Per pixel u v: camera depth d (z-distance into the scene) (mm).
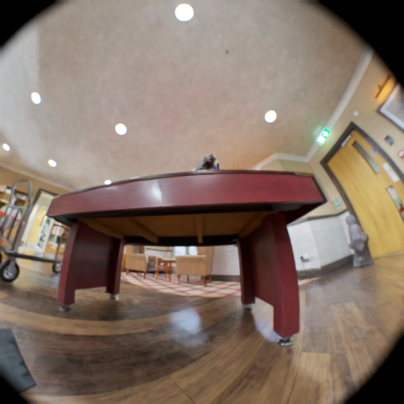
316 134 1278
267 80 827
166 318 657
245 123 1506
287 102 1007
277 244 440
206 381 156
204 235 1189
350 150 795
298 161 1890
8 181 1347
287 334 247
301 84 689
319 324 243
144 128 1645
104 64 636
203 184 414
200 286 1867
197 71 883
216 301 1035
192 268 2075
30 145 1217
